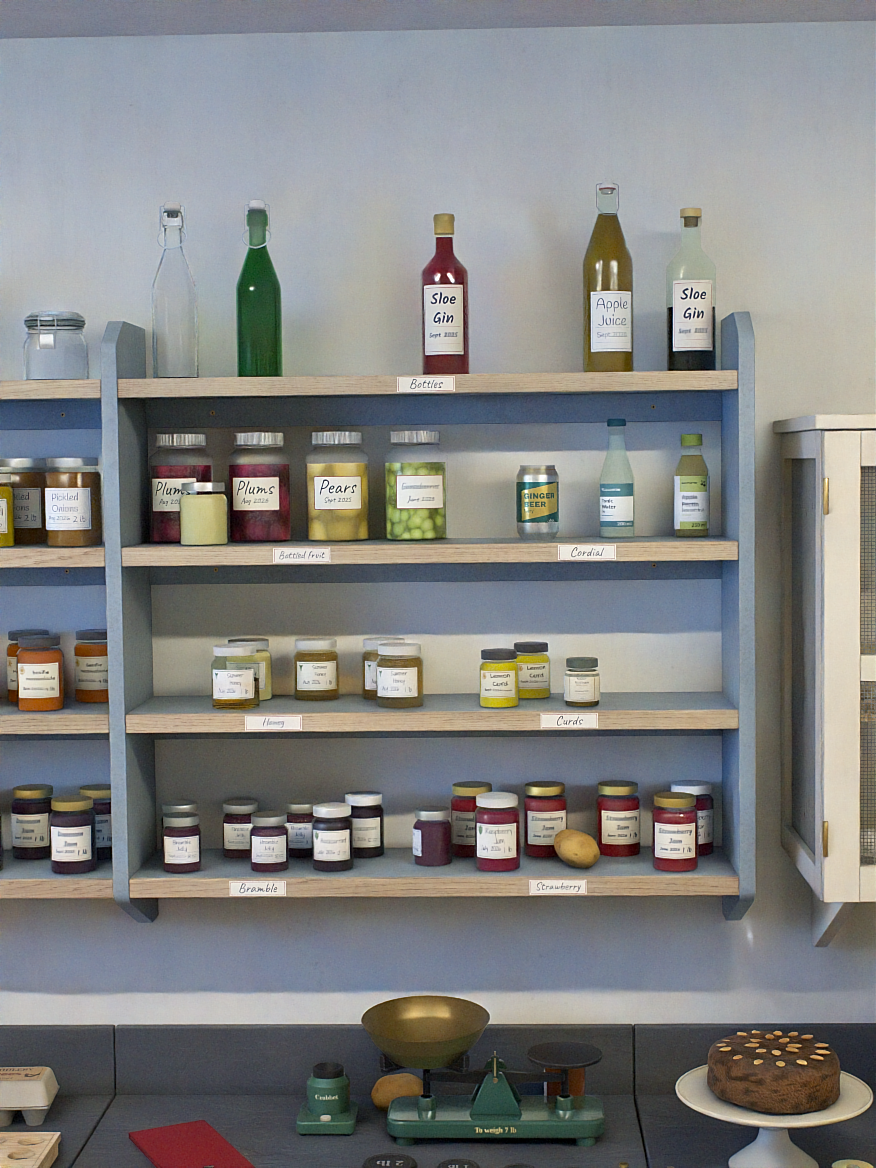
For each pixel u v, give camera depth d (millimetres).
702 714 2777
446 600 3010
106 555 2790
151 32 2946
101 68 2973
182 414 2984
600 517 2900
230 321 2993
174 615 3027
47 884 2828
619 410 2960
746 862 2787
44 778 3053
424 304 2864
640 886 2797
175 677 3034
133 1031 3050
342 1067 2909
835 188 2946
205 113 2972
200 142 2976
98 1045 3053
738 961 3033
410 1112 2839
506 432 2989
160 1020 3073
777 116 2942
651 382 2747
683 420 2957
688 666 3004
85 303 2999
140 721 2807
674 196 2955
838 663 2592
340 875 2835
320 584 3016
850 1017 3033
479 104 2956
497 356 2982
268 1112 2963
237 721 2802
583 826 3027
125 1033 3050
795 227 2952
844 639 2590
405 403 2971
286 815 2874
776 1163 2661
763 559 2988
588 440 2986
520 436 2989
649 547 2763
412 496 2867
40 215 2992
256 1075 3048
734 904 2855
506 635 3011
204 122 2973
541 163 2959
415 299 2980
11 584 3012
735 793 2828
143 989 3070
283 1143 2827
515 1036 3028
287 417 2979
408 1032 2924
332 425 2977
